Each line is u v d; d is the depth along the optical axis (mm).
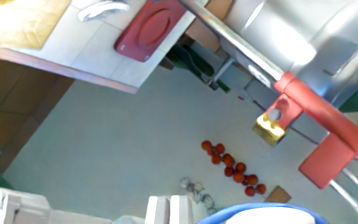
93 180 2412
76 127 2475
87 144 2442
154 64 1197
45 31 817
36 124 2558
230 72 2189
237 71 2177
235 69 2182
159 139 2295
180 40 2119
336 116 878
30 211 220
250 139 2131
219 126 2189
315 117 896
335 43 1159
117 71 1090
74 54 928
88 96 2462
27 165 2571
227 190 2151
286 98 916
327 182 871
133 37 1016
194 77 2253
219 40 1385
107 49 999
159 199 216
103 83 1078
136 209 2311
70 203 2452
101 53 993
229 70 2192
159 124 2301
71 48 908
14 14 741
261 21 1221
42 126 2554
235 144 2154
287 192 2053
